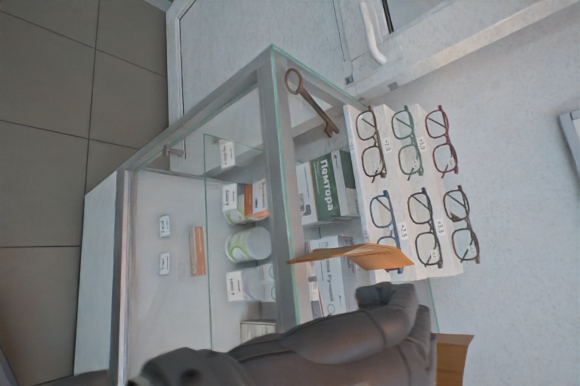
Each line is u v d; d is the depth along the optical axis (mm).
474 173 652
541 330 550
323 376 108
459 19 585
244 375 98
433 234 493
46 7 1118
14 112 974
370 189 537
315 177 731
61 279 964
